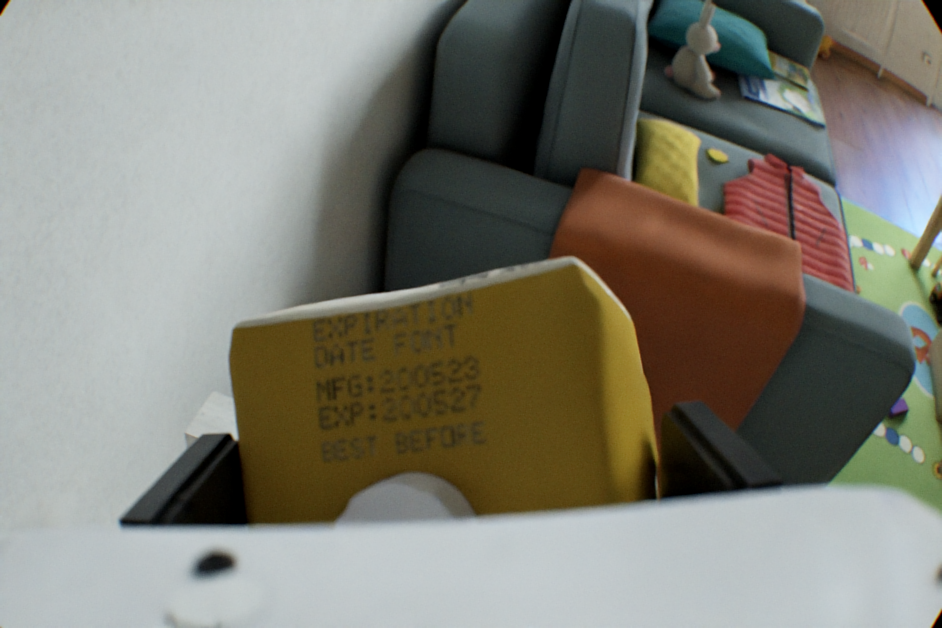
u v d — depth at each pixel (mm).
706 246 923
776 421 1016
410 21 899
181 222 525
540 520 57
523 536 55
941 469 1476
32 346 380
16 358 365
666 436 122
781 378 955
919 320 1862
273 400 118
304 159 724
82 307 427
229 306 658
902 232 2164
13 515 384
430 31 1002
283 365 118
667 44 1700
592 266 909
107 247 437
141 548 54
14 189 323
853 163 2419
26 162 327
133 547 54
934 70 2985
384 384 114
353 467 113
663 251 898
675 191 1184
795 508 54
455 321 113
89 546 54
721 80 1720
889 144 2629
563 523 56
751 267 905
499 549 53
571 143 980
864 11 2929
